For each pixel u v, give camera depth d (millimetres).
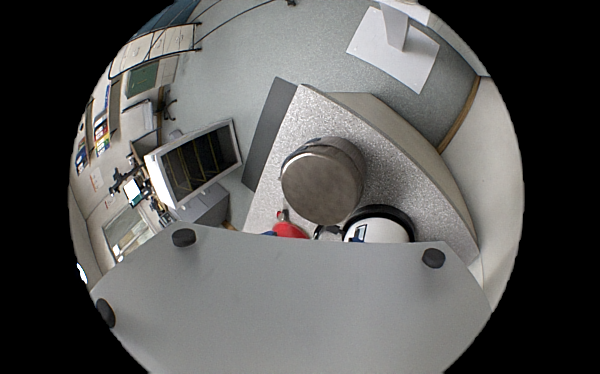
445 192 297
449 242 301
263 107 1367
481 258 234
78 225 578
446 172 519
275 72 1152
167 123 2218
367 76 896
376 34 659
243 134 1621
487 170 330
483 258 224
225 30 1021
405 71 734
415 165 279
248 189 1995
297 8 720
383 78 852
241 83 1325
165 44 881
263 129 1485
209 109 1652
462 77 465
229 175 2036
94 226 1209
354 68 903
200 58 1316
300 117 343
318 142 294
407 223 321
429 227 318
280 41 973
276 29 910
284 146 397
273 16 827
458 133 658
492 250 192
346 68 927
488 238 235
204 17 917
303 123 347
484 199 320
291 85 1162
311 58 982
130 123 1629
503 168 209
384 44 685
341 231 393
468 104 527
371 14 547
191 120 1884
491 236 222
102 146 1057
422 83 715
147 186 1704
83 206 932
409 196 314
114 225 2110
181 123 2020
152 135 2303
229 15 882
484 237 259
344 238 389
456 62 416
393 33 435
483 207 315
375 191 349
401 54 671
